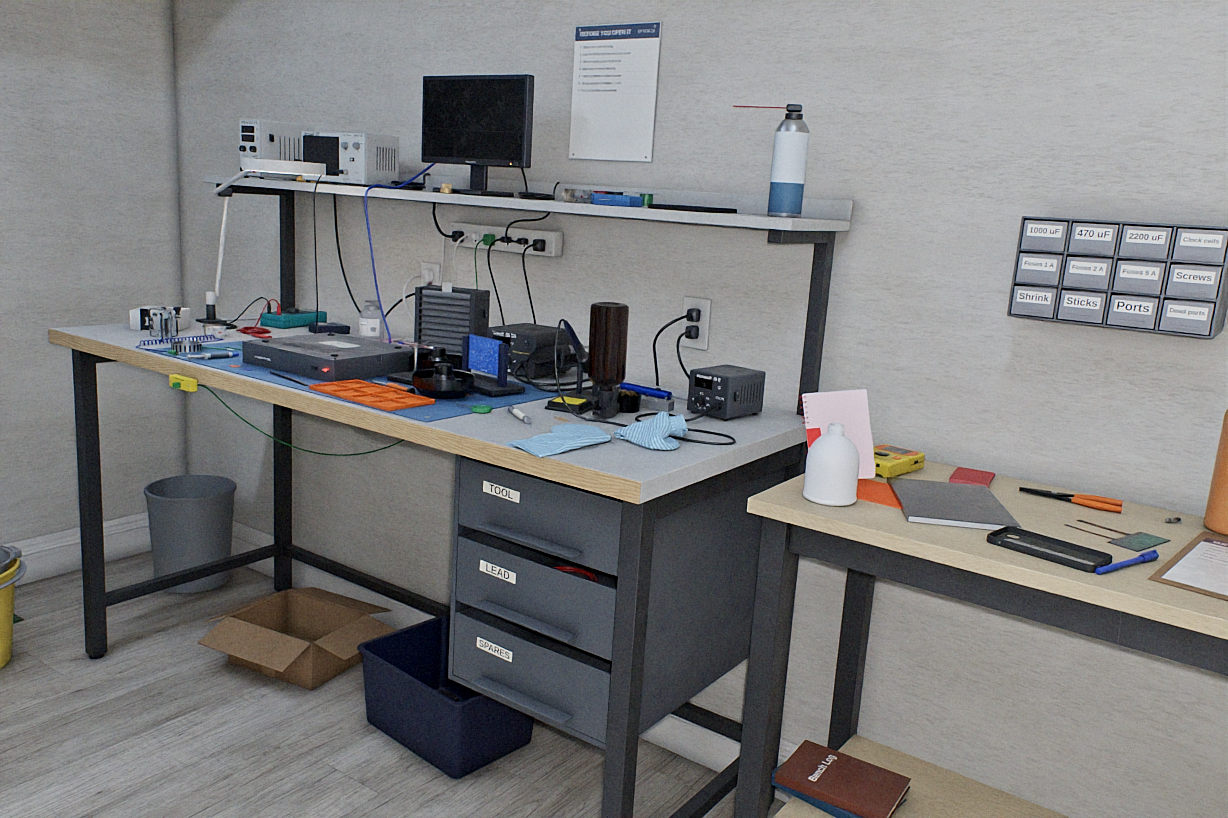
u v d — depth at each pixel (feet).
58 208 10.084
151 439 11.301
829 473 5.274
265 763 7.515
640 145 7.455
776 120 6.807
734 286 7.163
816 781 6.060
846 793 5.959
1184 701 5.821
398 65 8.836
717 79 7.027
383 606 9.880
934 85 6.171
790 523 5.362
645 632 5.382
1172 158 5.495
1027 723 6.359
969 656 6.517
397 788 7.300
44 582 10.471
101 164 10.347
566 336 7.666
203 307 11.087
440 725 7.424
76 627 9.513
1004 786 6.501
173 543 10.227
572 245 7.971
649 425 5.770
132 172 10.616
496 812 7.092
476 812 7.078
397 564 9.746
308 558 10.113
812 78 6.620
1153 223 5.154
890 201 6.422
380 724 8.001
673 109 7.266
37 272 10.027
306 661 8.560
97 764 7.400
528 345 7.350
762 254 7.000
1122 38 5.560
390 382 6.951
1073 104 5.740
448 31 8.440
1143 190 5.593
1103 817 6.171
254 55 9.978
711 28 7.003
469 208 8.569
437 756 7.523
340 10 9.172
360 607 9.318
